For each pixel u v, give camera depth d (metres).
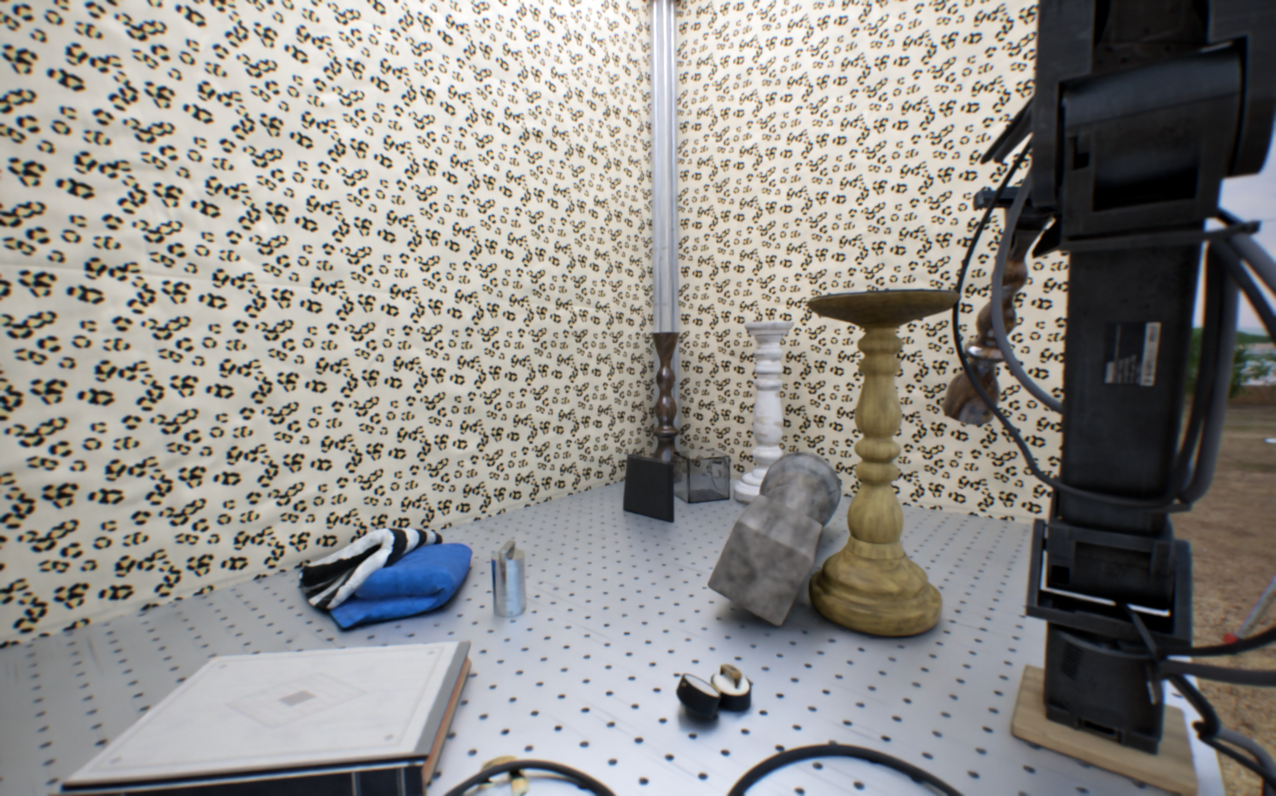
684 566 0.659
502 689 0.417
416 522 0.777
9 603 0.482
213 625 0.520
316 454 0.672
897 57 0.860
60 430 0.503
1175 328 0.278
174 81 0.553
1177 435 0.301
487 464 0.864
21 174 0.477
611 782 0.324
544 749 0.352
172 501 0.567
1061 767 0.331
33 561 0.493
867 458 0.516
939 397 0.860
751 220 1.042
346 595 0.546
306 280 0.654
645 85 1.107
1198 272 0.267
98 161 0.514
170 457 0.564
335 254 0.678
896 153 0.872
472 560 0.685
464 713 0.389
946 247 0.838
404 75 0.732
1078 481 0.337
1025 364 0.785
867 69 0.889
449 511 0.816
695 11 1.083
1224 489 4.047
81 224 0.507
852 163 0.916
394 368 0.743
